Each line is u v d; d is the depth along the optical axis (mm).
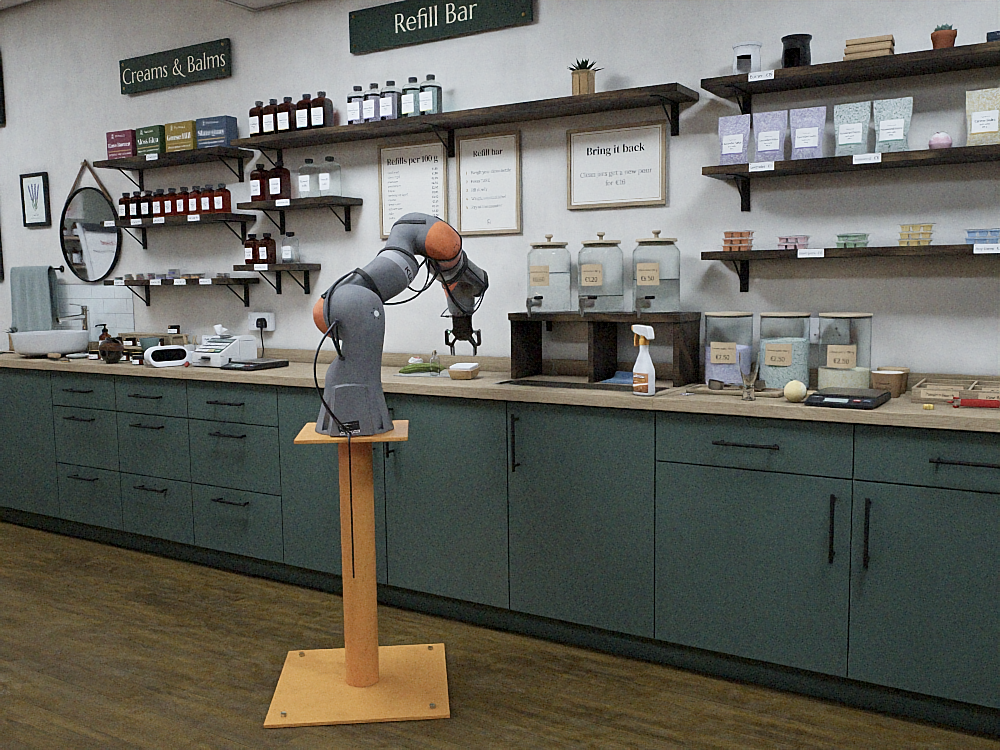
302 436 2749
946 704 2626
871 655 2655
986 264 2844
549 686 2913
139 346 4703
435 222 3005
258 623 3486
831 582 2693
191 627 3455
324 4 4093
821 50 3031
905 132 2819
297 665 3070
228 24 4409
